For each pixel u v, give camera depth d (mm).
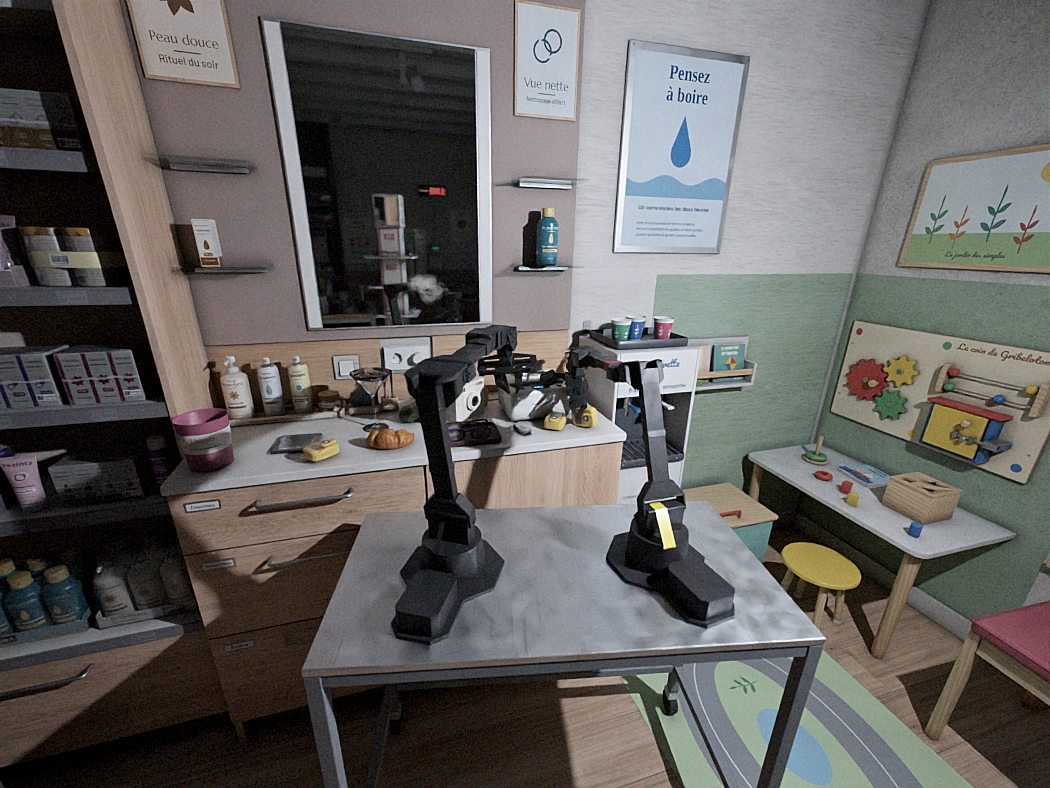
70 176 1186
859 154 1879
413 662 772
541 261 1535
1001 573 1690
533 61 1399
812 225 1929
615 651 799
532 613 877
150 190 1163
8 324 1251
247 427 1395
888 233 1943
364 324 1509
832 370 2239
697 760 1379
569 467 1391
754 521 1929
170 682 1301
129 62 1130
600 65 1484
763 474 2212
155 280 1140
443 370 805
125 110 1084
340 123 1307
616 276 1748
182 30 1155
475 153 1433
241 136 1261
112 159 1006
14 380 1107
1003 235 1585
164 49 1157
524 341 1716
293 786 1303
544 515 1190
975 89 1639
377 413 1521
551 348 1758
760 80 1655
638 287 1791
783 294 2005
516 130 1455
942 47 1719
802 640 827
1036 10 1471
